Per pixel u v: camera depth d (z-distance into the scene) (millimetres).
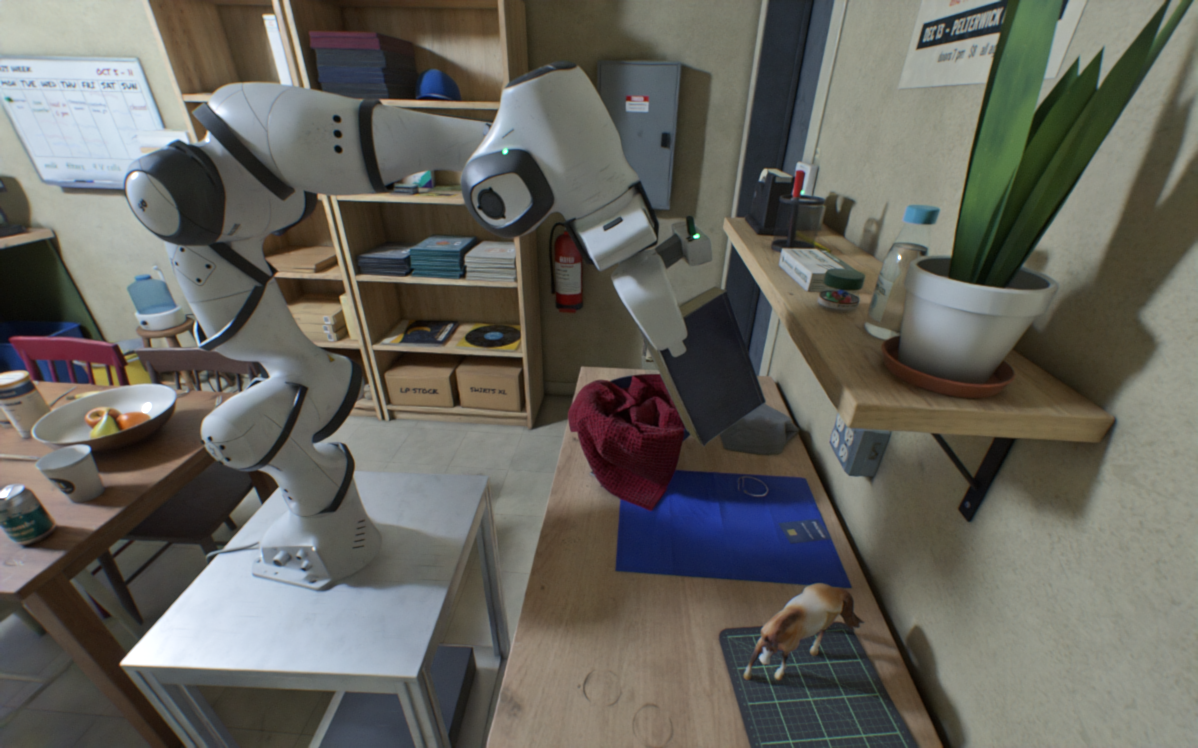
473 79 2249
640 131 2246
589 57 2199
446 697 1269
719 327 610
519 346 2592
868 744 647
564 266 2510
